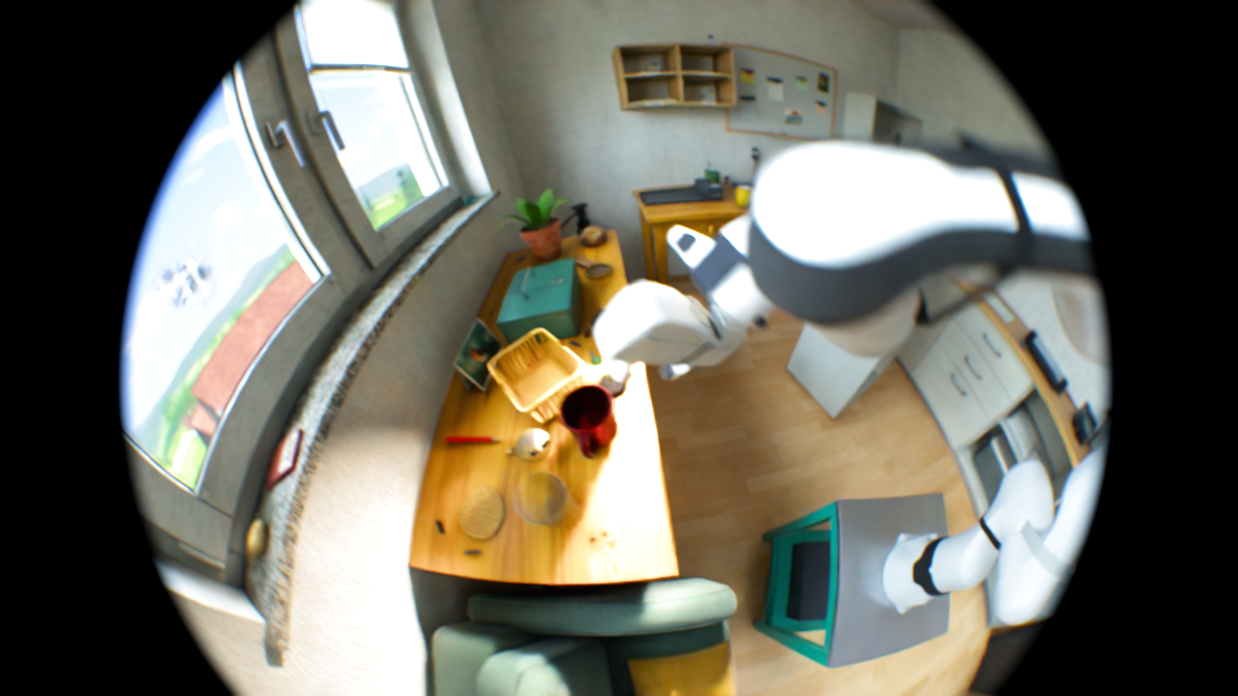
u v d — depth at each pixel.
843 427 1.098
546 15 0.566
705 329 0.268
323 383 0.295
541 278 0.681
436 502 0.430
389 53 0.263
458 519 0.407
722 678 0.331
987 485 0.546
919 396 1.069
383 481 0.366
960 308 0.069
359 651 0.169
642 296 0.229
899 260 0.062
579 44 0.740
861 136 0.861
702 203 1.156
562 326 0.615
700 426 1.254
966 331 0.652
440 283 0.616
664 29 0.671
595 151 1.266
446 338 0.633
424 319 0.549
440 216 0.779
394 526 0.360
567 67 0.846
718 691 0.310
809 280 0.092
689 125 1.146
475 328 0.588
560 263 0.718
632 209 1.579
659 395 1.396
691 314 0.248
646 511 0.386
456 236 0.643
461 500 0.430
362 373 0.360
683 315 0.237
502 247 1.038
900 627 0.233
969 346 0.645
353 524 0.276
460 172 0.831
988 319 0.501
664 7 0.552
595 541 0.368
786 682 0.504
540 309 0.589
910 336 1.066
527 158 1.250
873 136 0.923
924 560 0.239
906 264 0.061
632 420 0.488
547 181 1.383
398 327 0.461
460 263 0.716
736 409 1.276
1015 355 0.363
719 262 0.215
